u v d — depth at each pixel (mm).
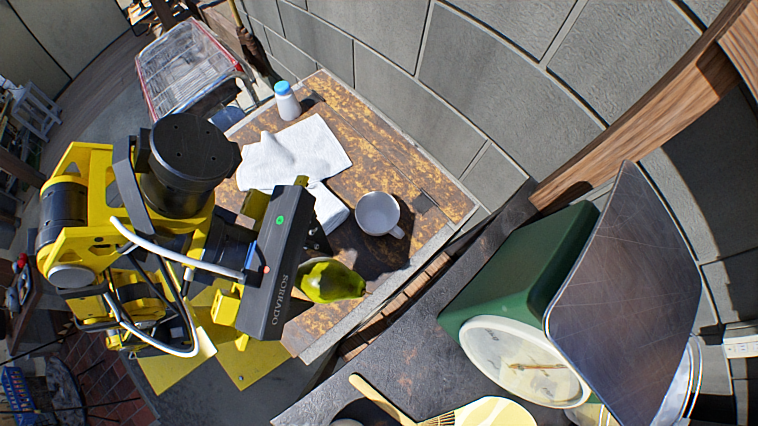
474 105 437
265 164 592
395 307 891
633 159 203
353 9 472
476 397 303
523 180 462
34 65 994
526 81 318
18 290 484
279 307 184
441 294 353
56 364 571
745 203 98
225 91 689
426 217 595
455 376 314
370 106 699
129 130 1375
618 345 118
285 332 502
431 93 506
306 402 296
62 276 94
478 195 620
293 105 631
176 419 828
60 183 103
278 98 597
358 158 638
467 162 570
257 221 264
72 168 1267
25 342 491
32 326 615
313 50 737
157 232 127
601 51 197
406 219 592
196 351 183
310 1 548
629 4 130
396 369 317
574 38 215
